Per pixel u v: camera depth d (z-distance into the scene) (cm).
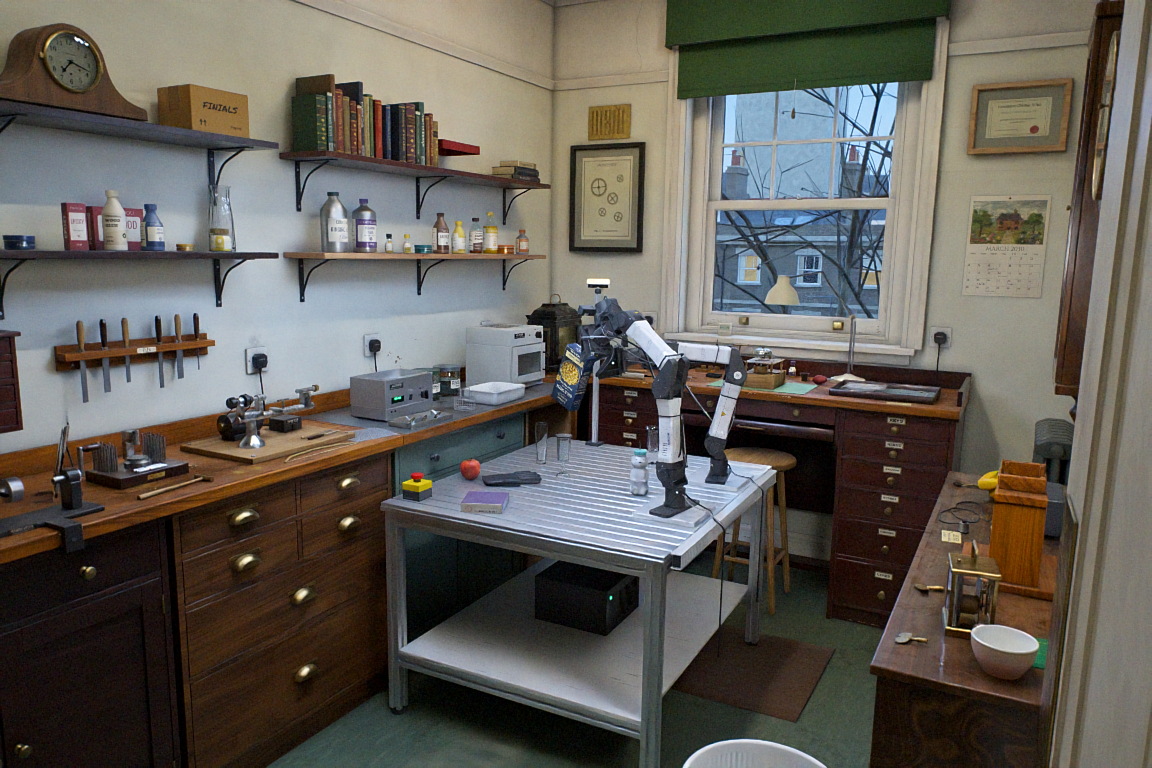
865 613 347.7
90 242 232.1
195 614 217.6
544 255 414.2
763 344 405.0
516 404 341.2
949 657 152.0
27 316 222.1
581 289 453.3
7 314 217.7
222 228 253.5
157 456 229.0
